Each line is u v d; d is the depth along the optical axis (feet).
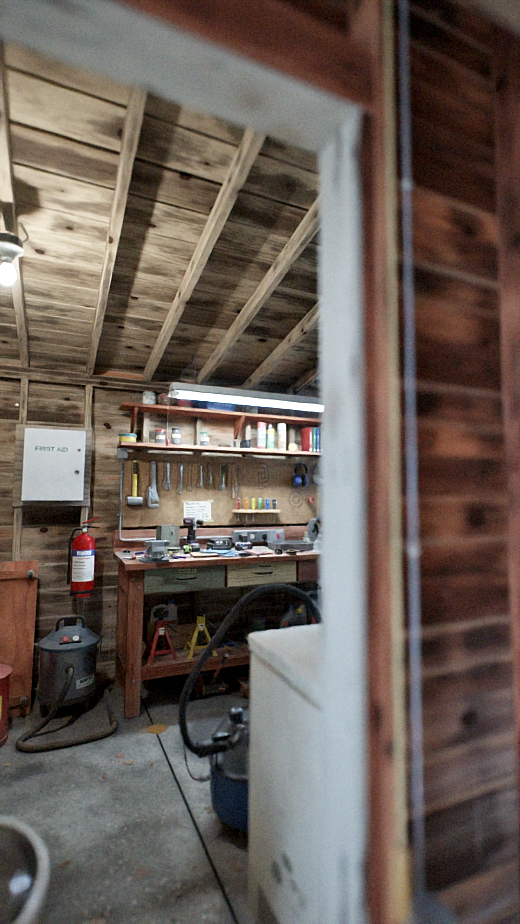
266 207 6.605
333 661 2.713
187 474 11.339
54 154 5.572
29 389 10.368
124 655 10.229
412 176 3.395
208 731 8.318
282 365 11.598
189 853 5.486
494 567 3.467
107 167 5.795
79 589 9.714
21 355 9.578
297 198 6.486
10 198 5.775
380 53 2.916
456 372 3.441
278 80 2.569
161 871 5.221
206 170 5.939
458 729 3.205
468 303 3.547
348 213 2.761
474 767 3.241
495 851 3.271
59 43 2.364
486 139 3.769
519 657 3.393
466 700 3.238
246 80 2.563
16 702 8.792
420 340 3.298
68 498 9.744
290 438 12.711
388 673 2.614
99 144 5.487
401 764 2.396
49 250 7.126
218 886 5.027
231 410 11.343
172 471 11.190
